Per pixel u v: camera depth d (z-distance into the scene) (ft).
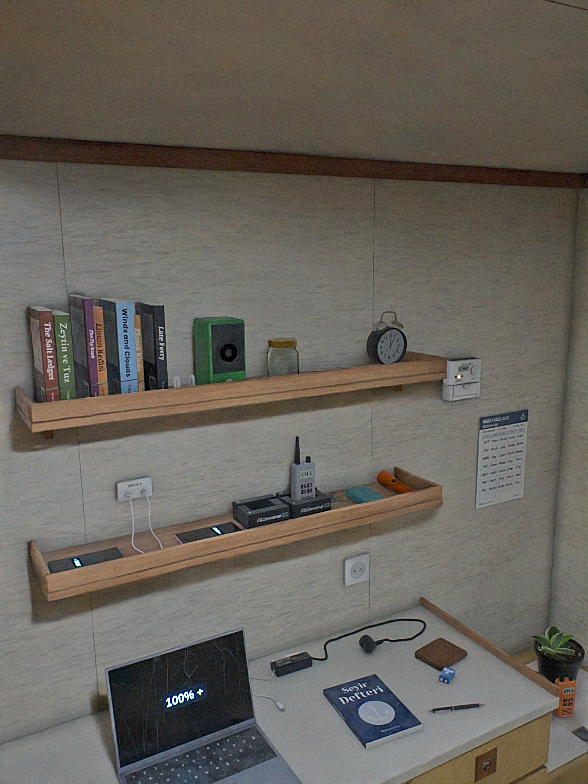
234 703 5.037
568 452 7.467
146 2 2.046
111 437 5.003
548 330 7.117
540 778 5.559
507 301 6.752
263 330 5.469
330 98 3.370
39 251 4.540
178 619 5.542
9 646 4.899
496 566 7.357
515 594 7.596
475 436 6.858
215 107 3.552
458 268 6.365
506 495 7.219
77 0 2.024
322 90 3.199
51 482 4.844
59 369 4.300
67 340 4.293
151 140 4.581
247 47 2.510
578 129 4.332
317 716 5.239
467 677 5.696
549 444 7.440
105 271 4.775
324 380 5.056
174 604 5.501
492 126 4.193
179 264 5.031
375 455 6.262
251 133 4.350
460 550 7.037
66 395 4.349
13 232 4.442
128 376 4.477
